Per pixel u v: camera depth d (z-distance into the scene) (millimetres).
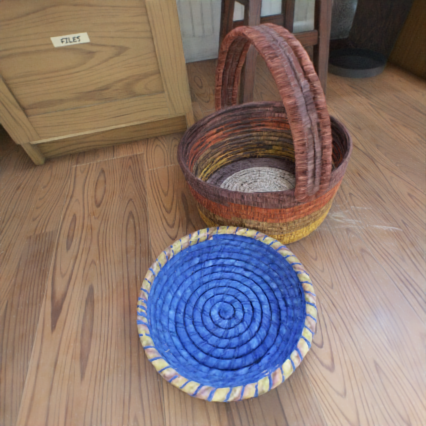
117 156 713
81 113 625
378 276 433
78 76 574
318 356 363
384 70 946
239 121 582
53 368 378
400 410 317
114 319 419
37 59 536
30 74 552
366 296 412
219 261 459
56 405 348
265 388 283
